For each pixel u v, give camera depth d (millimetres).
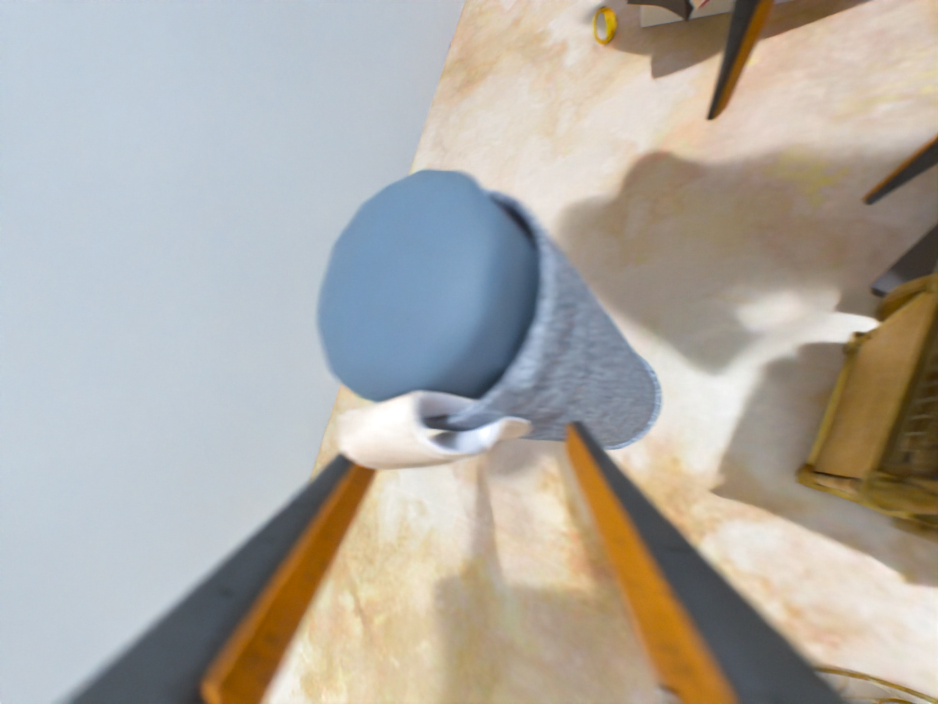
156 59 229
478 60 380
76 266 219
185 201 254
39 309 211
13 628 227
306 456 369
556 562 227
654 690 187
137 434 257
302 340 342
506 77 351
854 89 198
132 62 221
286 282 319
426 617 268
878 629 152
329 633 316
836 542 164
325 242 341
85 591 252
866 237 182
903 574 152
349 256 80
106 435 244
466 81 383
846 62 203
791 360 187
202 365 281
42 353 215
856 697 142
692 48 254
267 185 293
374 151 363
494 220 66
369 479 84
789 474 178
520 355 78
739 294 206
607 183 267
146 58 225
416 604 275
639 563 53
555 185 292
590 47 304
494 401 75
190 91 244
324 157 325
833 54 207
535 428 106
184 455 283
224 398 298
